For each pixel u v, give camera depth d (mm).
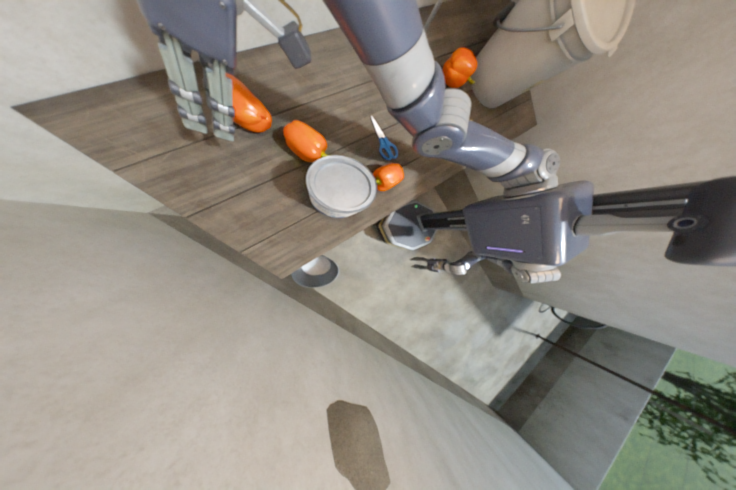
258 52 297
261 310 590
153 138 270
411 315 1675
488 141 293
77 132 241
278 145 337
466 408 1574
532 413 2914
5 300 224
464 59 387
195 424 256
